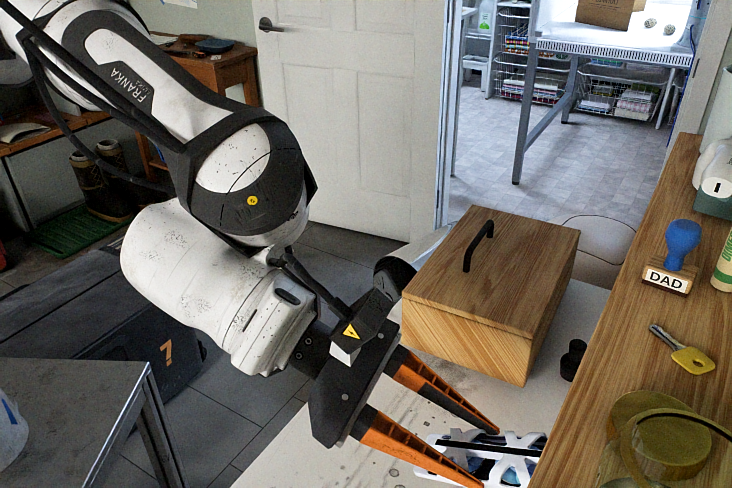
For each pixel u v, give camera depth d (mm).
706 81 1744
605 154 3466
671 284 451
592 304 893
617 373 385
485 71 4397
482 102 4284
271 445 684
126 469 1683
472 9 2805
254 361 428
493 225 849
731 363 391
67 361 1014
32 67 519
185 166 410
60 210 2974
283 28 2357
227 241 475
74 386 964
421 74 2210
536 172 3278
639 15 3050
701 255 500
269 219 433
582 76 4140
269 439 1763
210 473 1666
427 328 767
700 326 423
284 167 427
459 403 516
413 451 466
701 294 454
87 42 471
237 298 477
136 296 1709
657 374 384
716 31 1670
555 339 828
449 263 809
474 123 3932
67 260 2609
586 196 3028
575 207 2932
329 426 450
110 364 1006
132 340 1655
